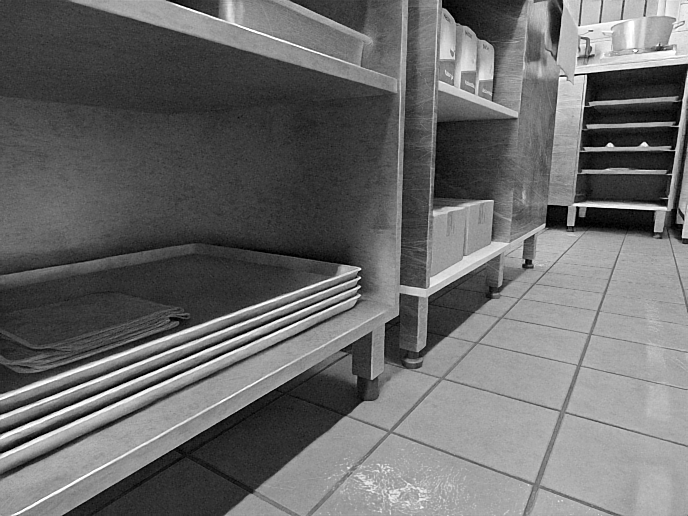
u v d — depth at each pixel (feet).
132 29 1.133
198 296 1.999
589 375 2.729
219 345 1.542
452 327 3.523
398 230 2.277
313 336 1.924
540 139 4.723
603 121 9.593
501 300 4.231
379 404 2.390
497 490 1.763
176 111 2.929
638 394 2.506
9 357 1.296
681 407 2.374
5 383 1.204
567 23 4.050
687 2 8.652
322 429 2.163
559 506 1.683
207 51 1.352
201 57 1.429
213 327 1.531
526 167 4.333
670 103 7.670
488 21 3.916
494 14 3.880
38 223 2.501
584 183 9.479
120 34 1.177
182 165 3.096
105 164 2.772
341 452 1.992
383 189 2.266
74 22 1.078
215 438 2.092
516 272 5.332
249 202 2.799
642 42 8.003
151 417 1.305
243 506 1.674
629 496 1.735
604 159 9.694
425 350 3.085
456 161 4.270
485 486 1.784
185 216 3.167
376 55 2.170
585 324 3.603
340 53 1.817
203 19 1.205
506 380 2.661
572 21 4.222
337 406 2.369
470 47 3.279
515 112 3.820
